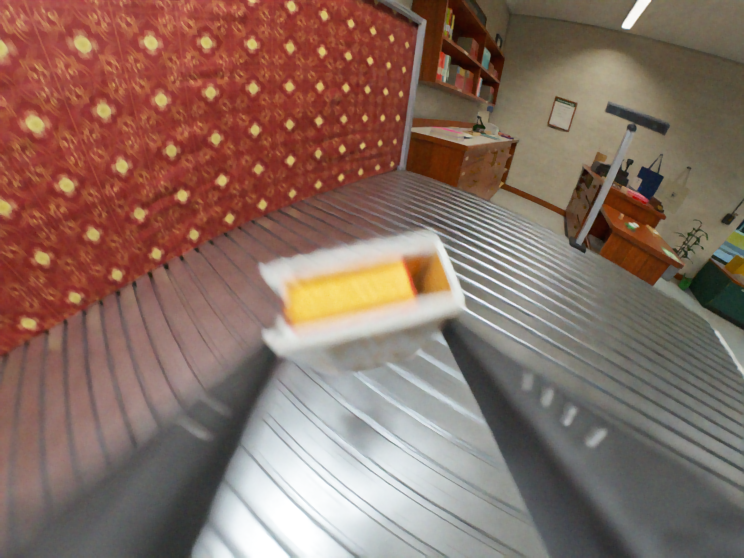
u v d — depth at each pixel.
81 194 0.228
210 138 0.374
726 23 0.786
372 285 0.078
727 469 0.154
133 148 0.268
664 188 2.124
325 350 0.083
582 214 2.155
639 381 0.286
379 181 0.823
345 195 0.715
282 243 0.492
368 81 0.604
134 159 0.277
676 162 1.905
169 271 0.407
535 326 0.380
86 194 0.234
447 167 1.567
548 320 0.393
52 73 0.138
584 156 2.734
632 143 2.195
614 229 1.189
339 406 0.261
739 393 0.244
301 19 0.358
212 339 0.301
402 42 0.601
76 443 0.146
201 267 0.411
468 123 2.702
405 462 0.217
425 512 0.176
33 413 0.147
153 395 0.219
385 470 0.210
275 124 0.473
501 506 0.184
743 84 1.080
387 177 0.870
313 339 0.070
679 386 0.271
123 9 0.158
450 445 0.232
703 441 0.191
